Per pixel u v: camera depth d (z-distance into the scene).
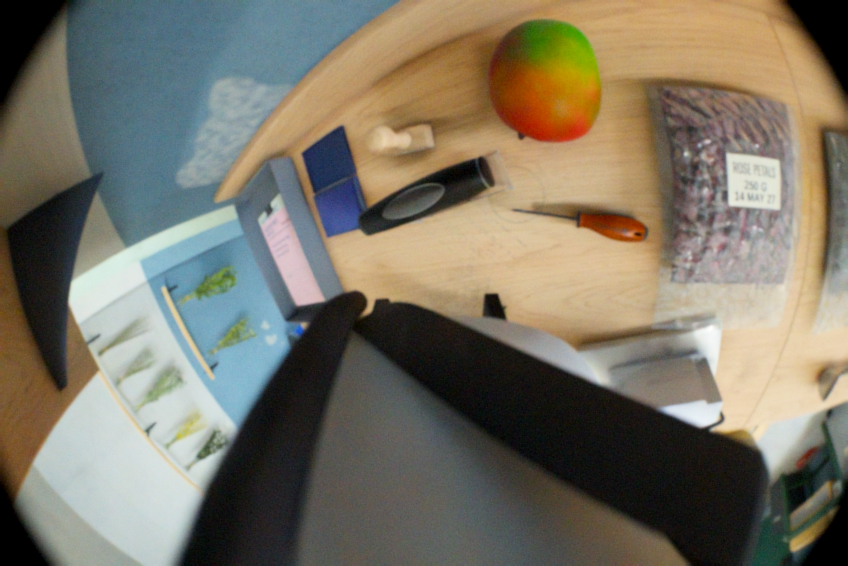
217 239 1.281
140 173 0.193
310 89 0.227
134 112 0.100
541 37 0.117
